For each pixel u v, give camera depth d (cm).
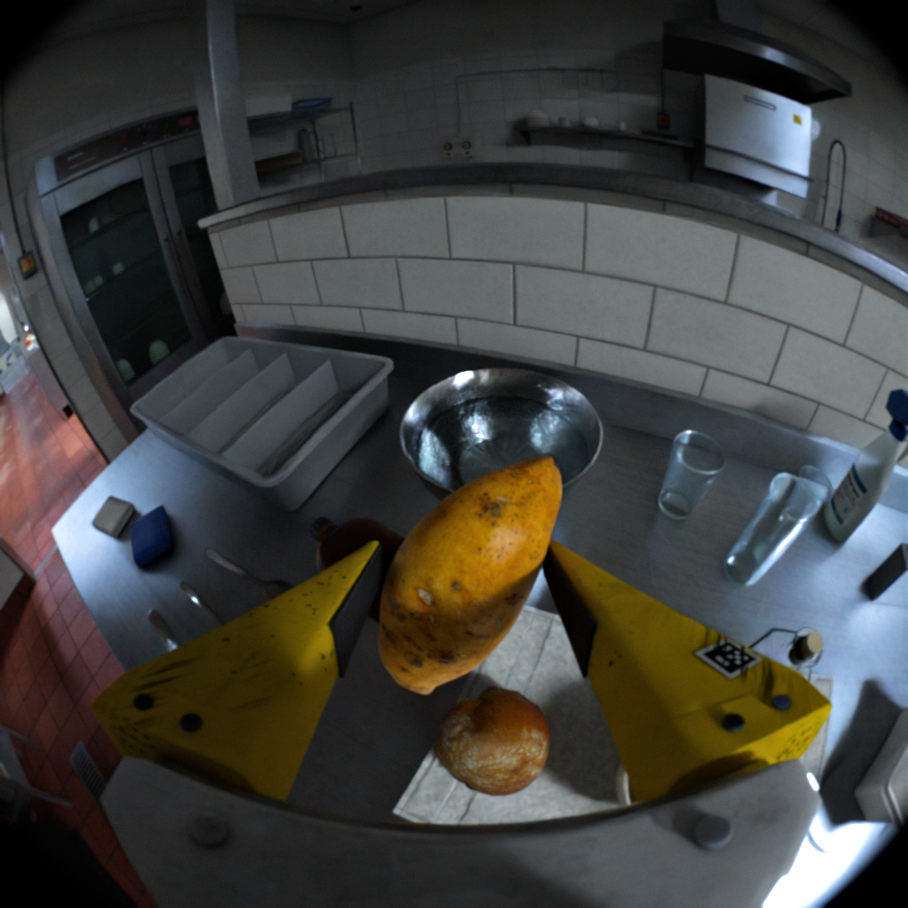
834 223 155.7
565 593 11.2
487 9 163.2
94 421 164.9
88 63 55.5
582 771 25.3
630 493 48.9
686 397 50.3
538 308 54.5
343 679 34.2
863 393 34.0
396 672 13.9
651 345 49.8
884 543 33.0
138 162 99.9
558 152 239.6
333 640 8.7
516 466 13.6
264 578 43.6
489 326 60.4
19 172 62.0
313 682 7.1
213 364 80.4
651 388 52.4
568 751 27.0
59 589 126.8
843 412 37.7
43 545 148.6
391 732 30.0
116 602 39.5
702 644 6.7
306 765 27.0
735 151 125.4
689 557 40.6
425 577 12.3
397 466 56.4
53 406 243.9
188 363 74.2
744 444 48.9
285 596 9.8
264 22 136.9
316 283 69.8
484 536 12.0
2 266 329.9
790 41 72.3
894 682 18.0
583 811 22.2
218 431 61.3
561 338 56.1
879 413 33.4
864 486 30.9
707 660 6.1
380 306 67.2
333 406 68.2
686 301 43.1
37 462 218.7
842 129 98.9
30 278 99.9
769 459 47.7
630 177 35.2
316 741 29.1
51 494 184.4
